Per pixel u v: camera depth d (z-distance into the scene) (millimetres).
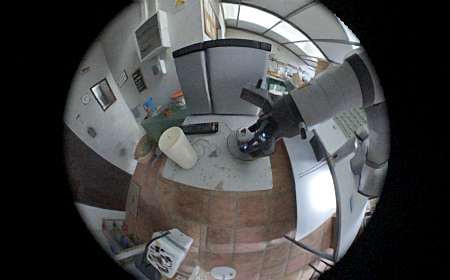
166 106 709
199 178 204
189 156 193
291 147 923
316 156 751
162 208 629
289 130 103
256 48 131
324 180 501
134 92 556
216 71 208
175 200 745
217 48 142
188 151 185
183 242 296
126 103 646
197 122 341
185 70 195
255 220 599
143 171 930
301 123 80
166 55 353
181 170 216
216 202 778
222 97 289
